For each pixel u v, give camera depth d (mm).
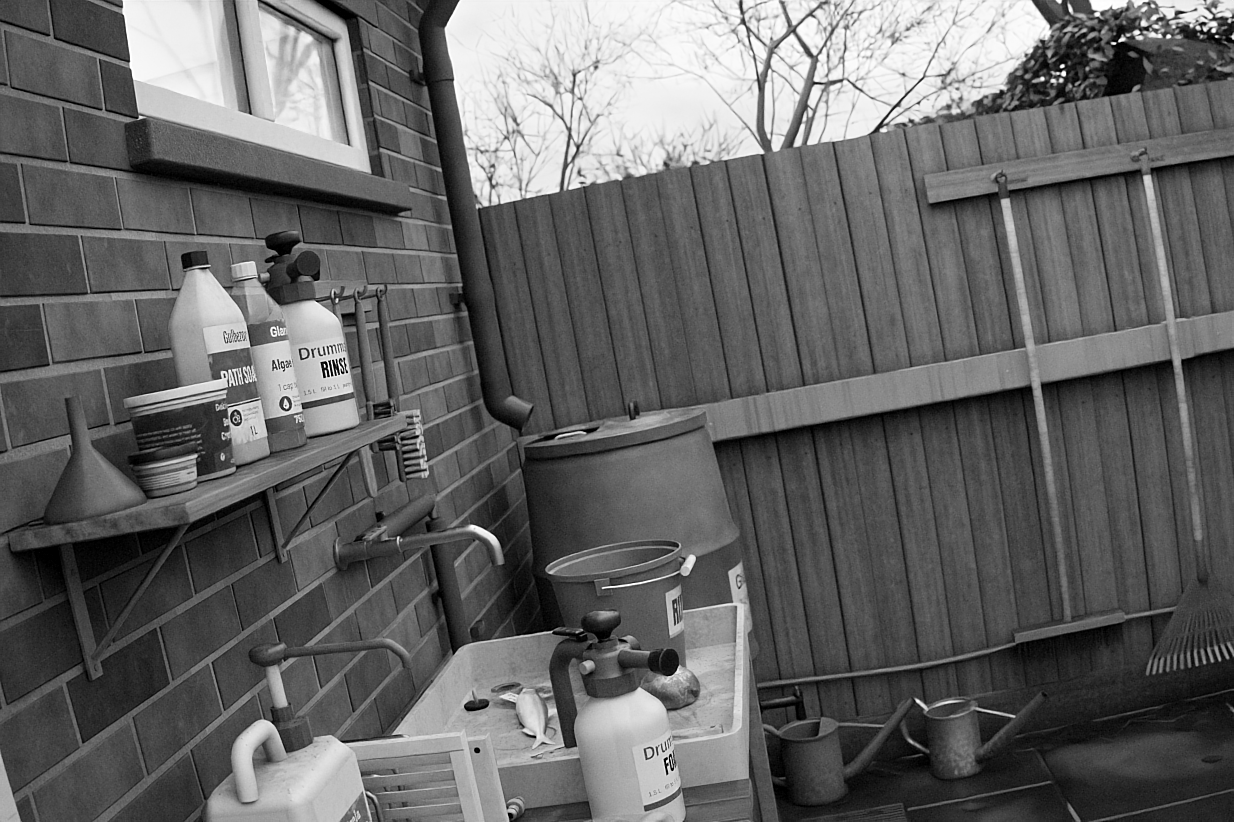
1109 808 3079
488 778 1544
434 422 2844
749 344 3680
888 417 3670
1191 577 3628
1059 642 3547
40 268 1282
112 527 1123
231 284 1813
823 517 3704
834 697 3756
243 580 1680
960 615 3701
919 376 3576
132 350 1472
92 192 1423
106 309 1421
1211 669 3639
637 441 3005
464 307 3326
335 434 1701
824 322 3653
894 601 3712
